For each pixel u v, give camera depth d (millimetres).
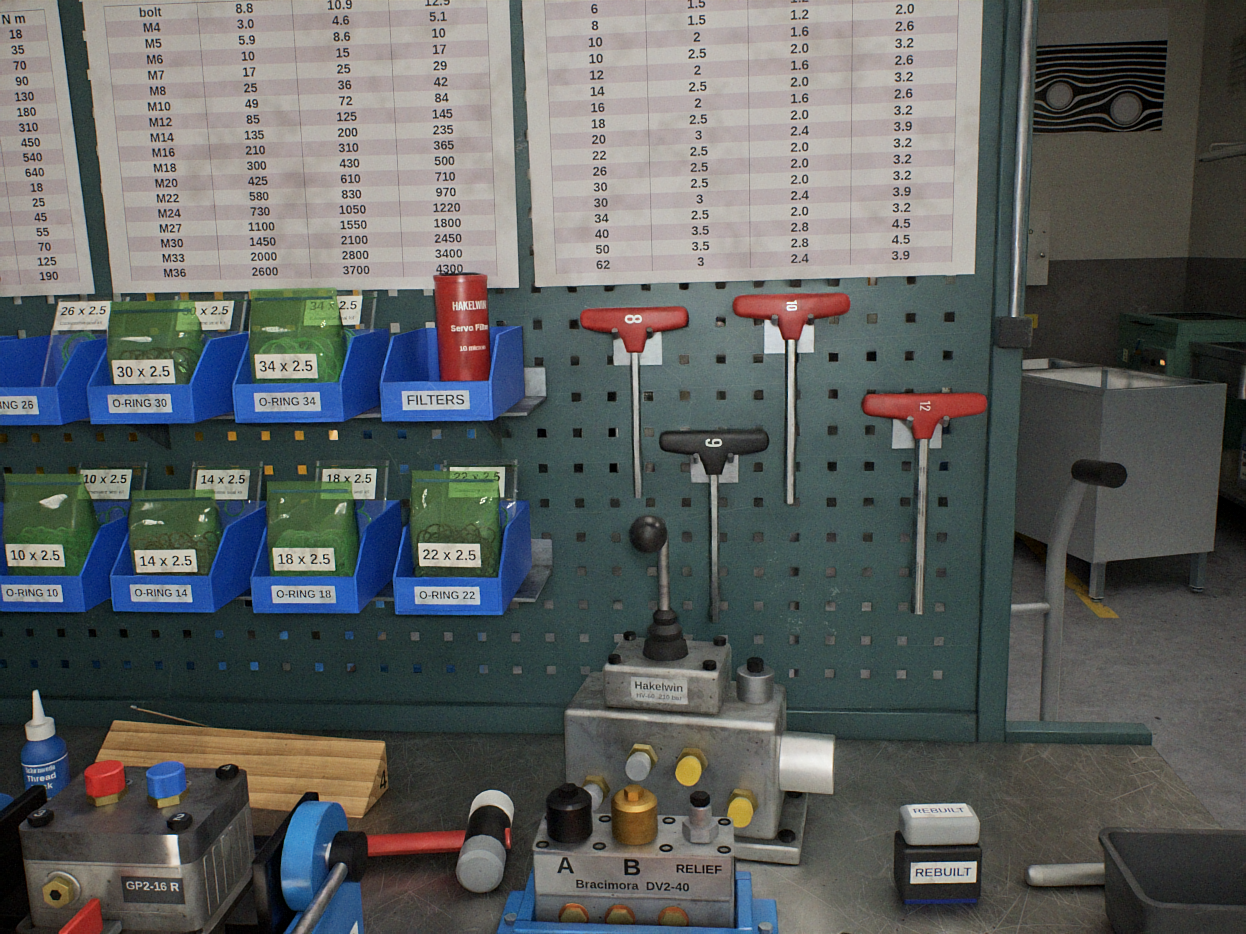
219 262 1151
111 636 1252
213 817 700
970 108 1051
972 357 1099
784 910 876
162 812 698
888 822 1005
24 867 689
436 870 946
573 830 820
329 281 1144
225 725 1248
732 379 1127
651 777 962
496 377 1004
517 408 1060
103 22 1113
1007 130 1044
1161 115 6721
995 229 1071
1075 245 6945
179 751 1116
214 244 1148
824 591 1161
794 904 884
